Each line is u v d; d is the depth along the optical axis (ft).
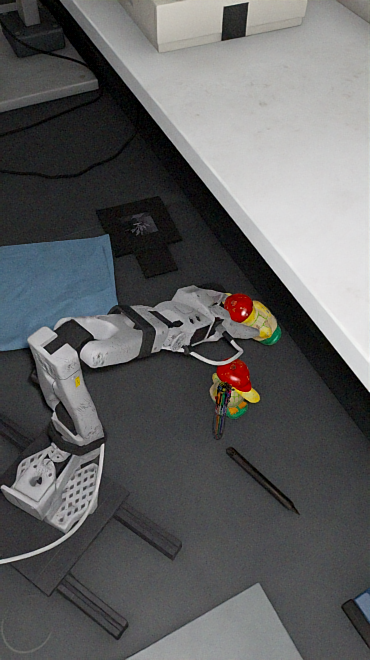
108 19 1.761
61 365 1.716
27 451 2.430
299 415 2.648
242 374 2.450
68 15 4.613
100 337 1.988
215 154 1.354
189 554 2.265
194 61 1.614
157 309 2.283
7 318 2.957
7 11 4.893
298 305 2.793
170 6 1.546
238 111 1.464
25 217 3.445
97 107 4.169
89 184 3.639
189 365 2.810
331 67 1.602
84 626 2.106
